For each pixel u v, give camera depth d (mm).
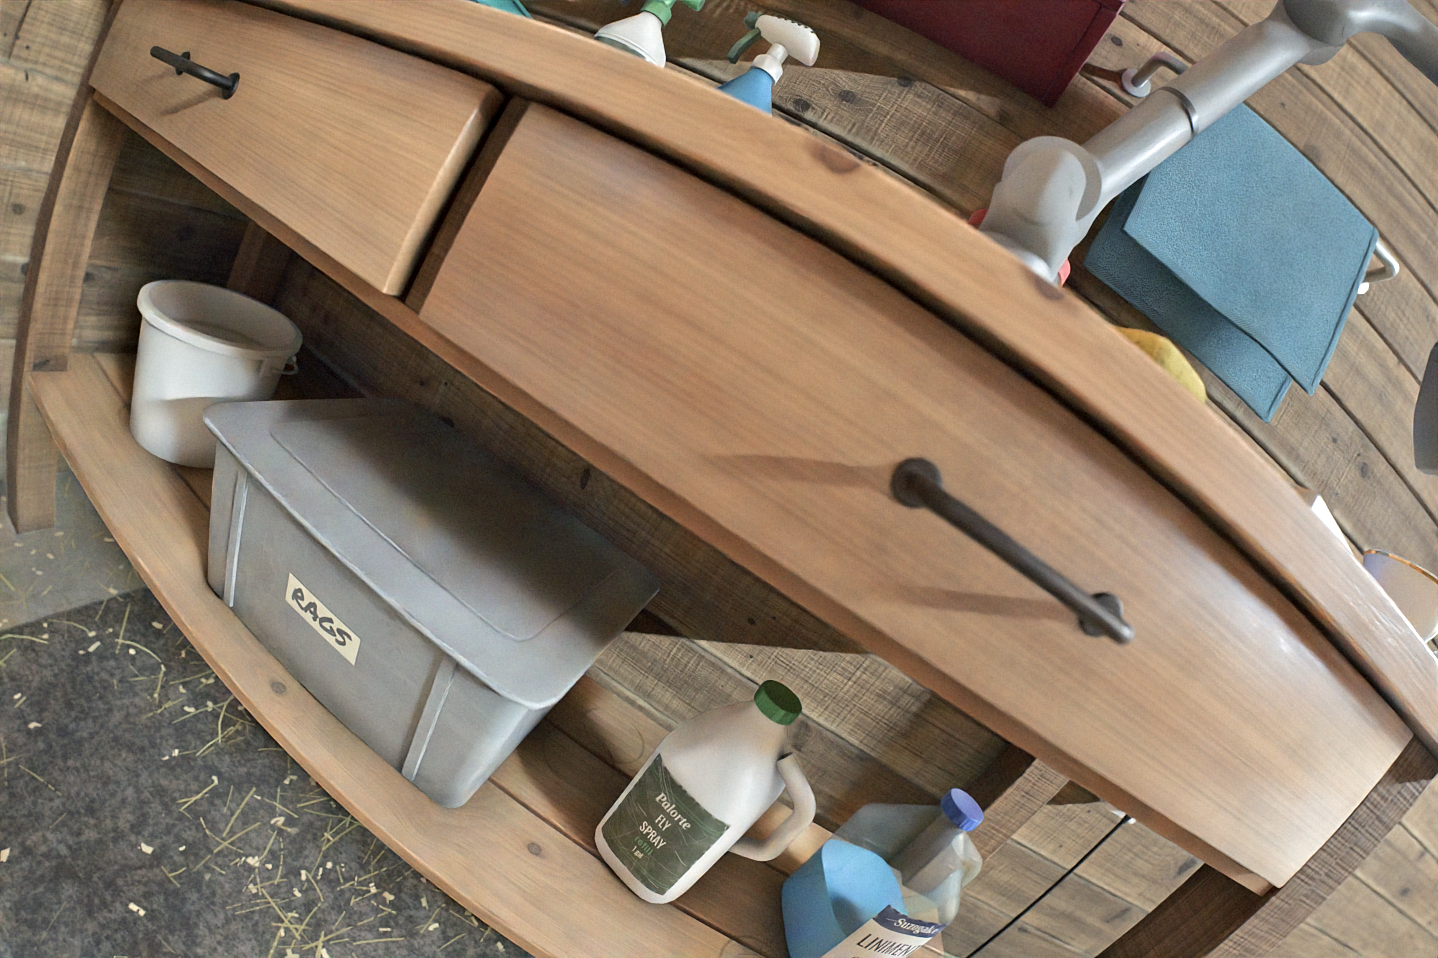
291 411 506
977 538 217
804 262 250
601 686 766
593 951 411
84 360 576
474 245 281
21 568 512
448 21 248
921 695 732
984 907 766
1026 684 259
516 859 456
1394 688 197
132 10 325
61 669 474
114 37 336
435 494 546
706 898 529
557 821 523
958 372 244
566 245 271
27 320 451
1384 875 591
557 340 280
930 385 248
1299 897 249
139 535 457
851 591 270
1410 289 484
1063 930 743
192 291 608
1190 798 247
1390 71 423
